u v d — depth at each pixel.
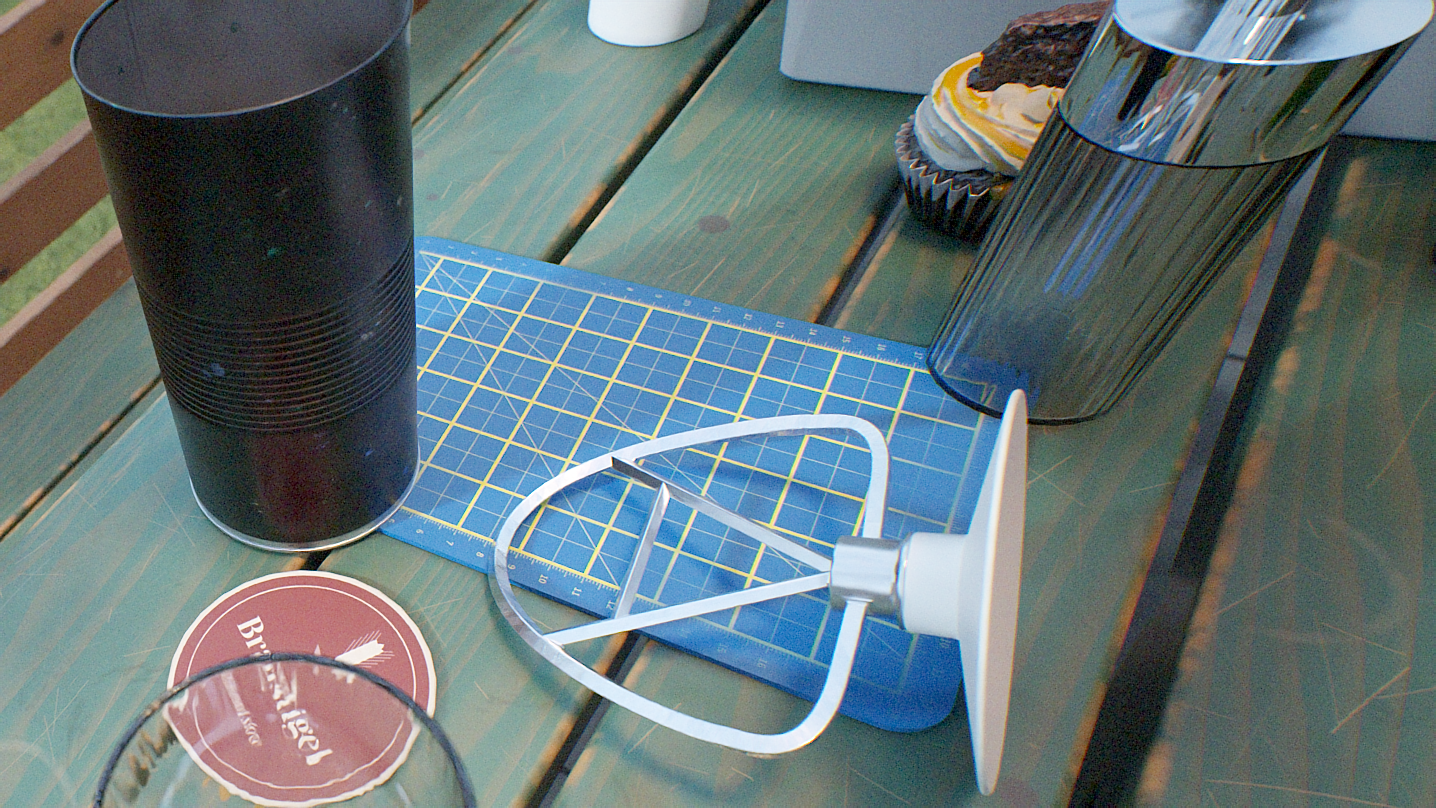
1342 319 0.396
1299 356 0.389
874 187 0.491
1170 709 0.320
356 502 0.398
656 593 0.373
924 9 0.488
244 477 0.389
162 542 0.437
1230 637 0.329
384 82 0.280
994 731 0.311
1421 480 0.351
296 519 0.400
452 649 0.379
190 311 0.330
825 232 0.478
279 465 0.376
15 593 0.435
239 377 0.345
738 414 0.417
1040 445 0.385
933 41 0.496
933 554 0.297
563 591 0.381
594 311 0.470
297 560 0.419
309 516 0.398
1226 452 0.390
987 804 0.311
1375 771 0.300
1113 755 0.340
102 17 0.323
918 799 0.315
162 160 0.286
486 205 0.539
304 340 0.329
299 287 0.313
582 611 0.377
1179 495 1.151
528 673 0.367
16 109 1.062
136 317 1.020
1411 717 0.307
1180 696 0.322
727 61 0.580
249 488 0.393
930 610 0.295
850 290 1.435
